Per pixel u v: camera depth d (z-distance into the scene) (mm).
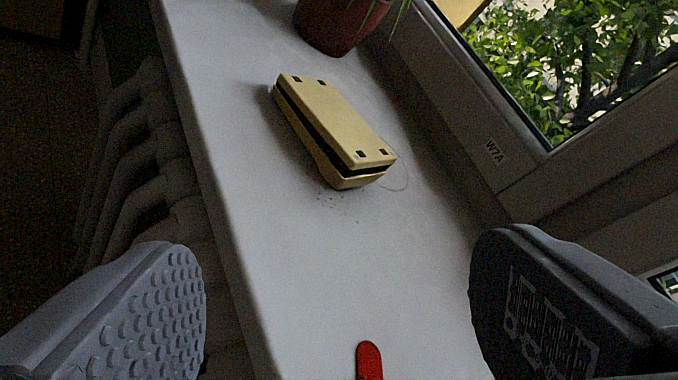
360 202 358
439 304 339
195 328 89
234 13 428
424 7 555
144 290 67
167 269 77
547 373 64
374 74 588
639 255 360
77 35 1329
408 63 564
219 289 375
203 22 377
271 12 491
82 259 710
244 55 387
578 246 71
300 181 322
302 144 356
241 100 338
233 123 313
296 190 312
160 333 71
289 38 477
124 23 988
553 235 437
